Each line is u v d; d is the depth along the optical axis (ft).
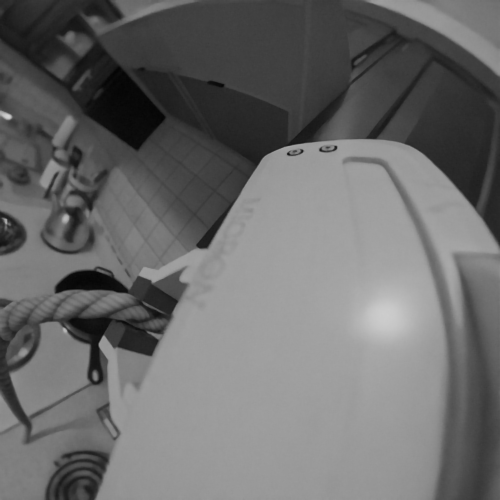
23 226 1.029
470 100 0.365
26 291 0.768
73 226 1.400
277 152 0.244
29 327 0.655
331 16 0.213
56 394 0.505
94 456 0.374
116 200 2.175
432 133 0.450
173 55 0.635
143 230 1.985
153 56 0.718
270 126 0.872
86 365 0.833
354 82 0.602
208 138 1.821
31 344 0.593
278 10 0.219
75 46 1.644
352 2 0.503
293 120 0.660
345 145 0.186
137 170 2.124
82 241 1.573
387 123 0.524
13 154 1.226
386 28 0.493
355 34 0.547
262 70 0.480
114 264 1.783
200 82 0.835
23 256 0.893
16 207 1.030
